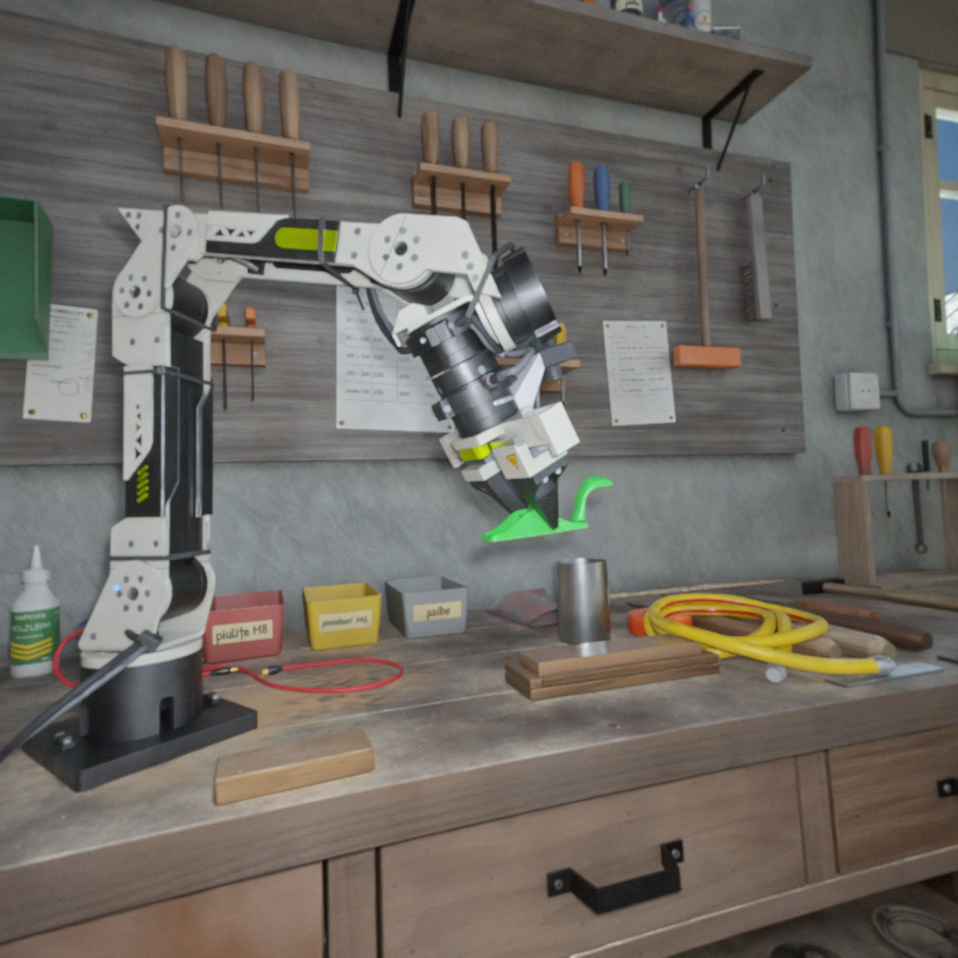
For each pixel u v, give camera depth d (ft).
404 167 3.561
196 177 3.176
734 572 4.275
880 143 4.936
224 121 3.085
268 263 1.858
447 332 1.493
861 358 4.780
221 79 3.074
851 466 4.683
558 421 1.401
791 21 4.729
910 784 2.142
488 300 1.494
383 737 1.721
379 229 1.558
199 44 3.333
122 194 3.076
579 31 3.557
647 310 4.054
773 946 3.927
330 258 1.594
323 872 1.975
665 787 1.833
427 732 1.743
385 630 3.143
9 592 2.910
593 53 3.731
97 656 1.691
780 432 4.357
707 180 4.274
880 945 3.936
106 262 3.033
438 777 1.477
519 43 3.624
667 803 1.832
